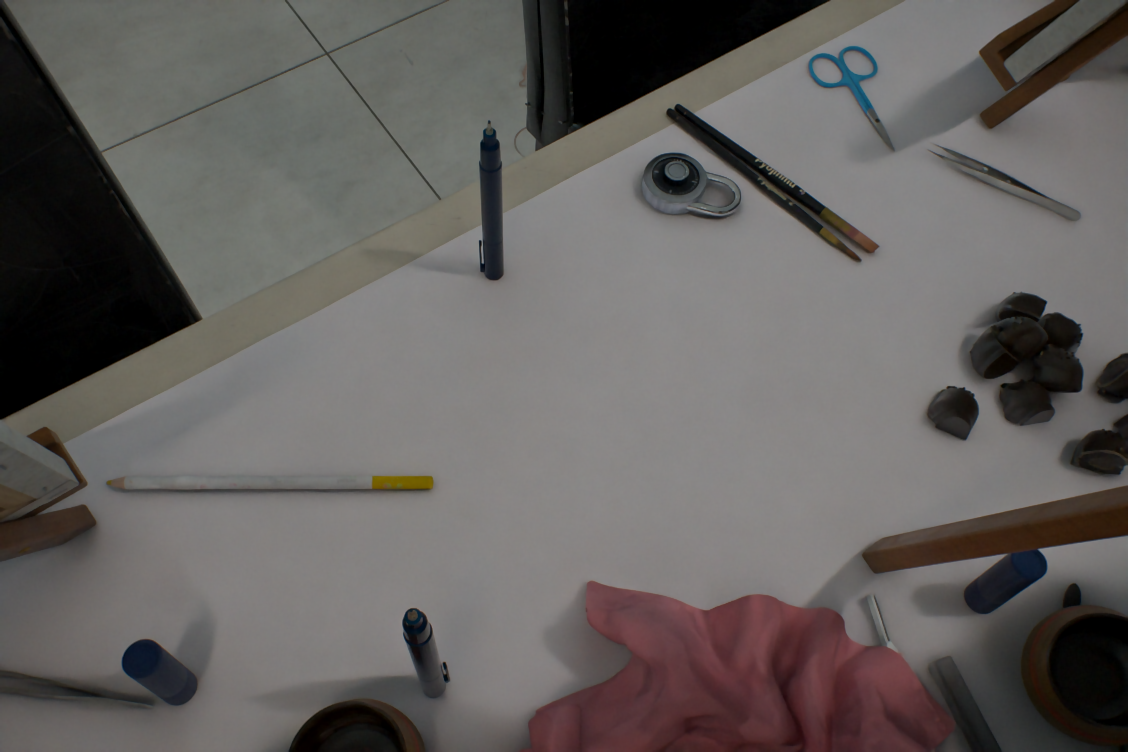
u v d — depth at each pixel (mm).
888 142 811
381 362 705
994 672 625
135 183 1684
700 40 1220
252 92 1782
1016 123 828
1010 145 817
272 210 1670
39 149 737
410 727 564
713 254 758
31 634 613
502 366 707
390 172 1715
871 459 687
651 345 720
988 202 790
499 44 1857
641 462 679
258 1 1881
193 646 613
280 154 1723
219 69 1803
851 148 810
